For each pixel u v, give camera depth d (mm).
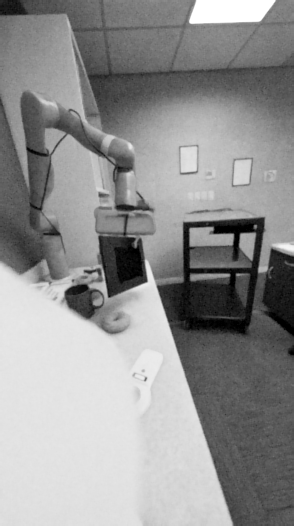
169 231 2505
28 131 609
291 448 941
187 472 256
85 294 585
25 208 940
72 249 1115
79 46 1495
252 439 988
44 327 65
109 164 2153
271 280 1779
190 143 2164
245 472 876
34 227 831
